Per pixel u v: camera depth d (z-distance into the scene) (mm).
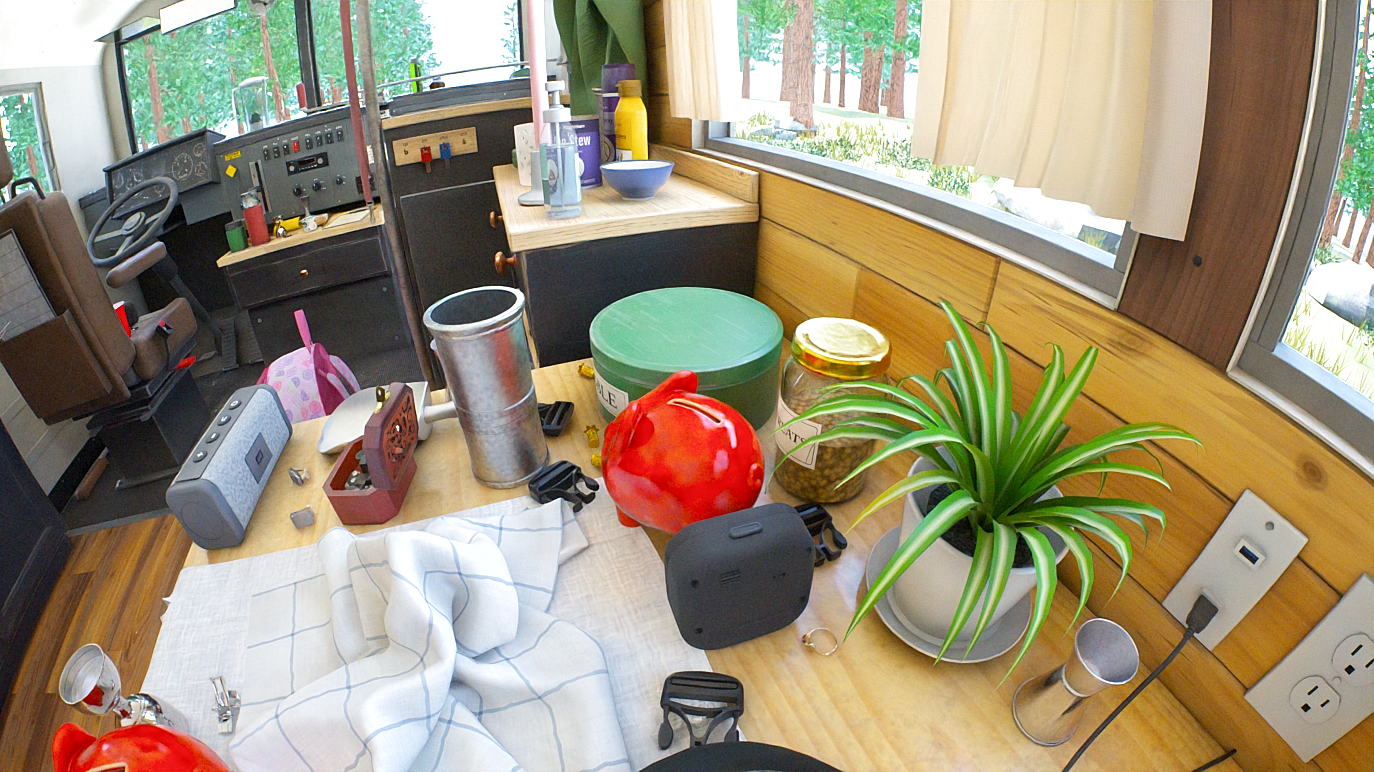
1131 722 214
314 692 209
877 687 267
